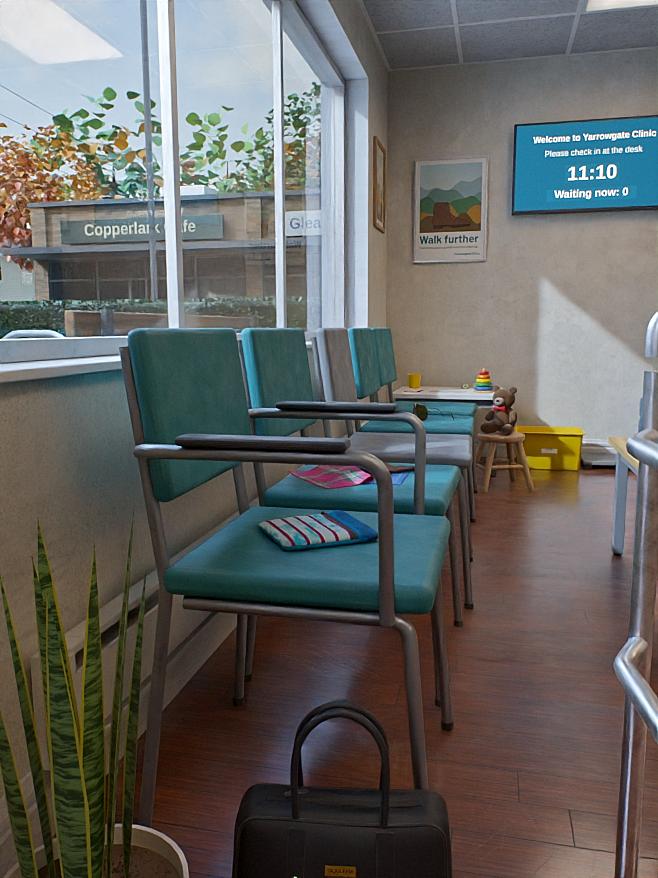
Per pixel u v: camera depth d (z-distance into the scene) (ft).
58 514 3.985
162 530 3.729
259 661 5.982
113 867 2.946
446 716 4.926
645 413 2.499
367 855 3.024
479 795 4.255
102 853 2.681
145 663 4.513
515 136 14.188
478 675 5.723
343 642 6.336
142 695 4.486
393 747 4.747
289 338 6.133
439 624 4.801
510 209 14.615
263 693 5.458
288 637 6.444
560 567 8.283
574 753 4.670
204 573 3.651
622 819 2.717
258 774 4.466
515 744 4.774
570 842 3.864
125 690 4.273
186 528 5.664
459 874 3.642
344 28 10.699
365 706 5.263
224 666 5.897
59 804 2.410
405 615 6.924
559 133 14.000
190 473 3.886
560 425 14.991
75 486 4.140
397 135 14.909
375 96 13.448
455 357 15.280
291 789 3.063
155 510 3.701
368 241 13.164
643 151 13.714
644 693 2.206
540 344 14.853
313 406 4.869
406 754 4.668
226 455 3.364
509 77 14.272
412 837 3.033
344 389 7.661
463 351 15.224
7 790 2.485
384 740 3.166
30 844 2.518
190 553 3.940
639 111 13.839
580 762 4.573
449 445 7.490
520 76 14.225
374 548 4.004
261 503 5.520
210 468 4.150
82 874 2.464
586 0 11.565
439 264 15.084
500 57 14.087
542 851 3.798
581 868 3.678
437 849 3.037
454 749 4.721
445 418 9.717
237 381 4.727
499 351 15.058
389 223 15.196
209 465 4.141
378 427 8.930
